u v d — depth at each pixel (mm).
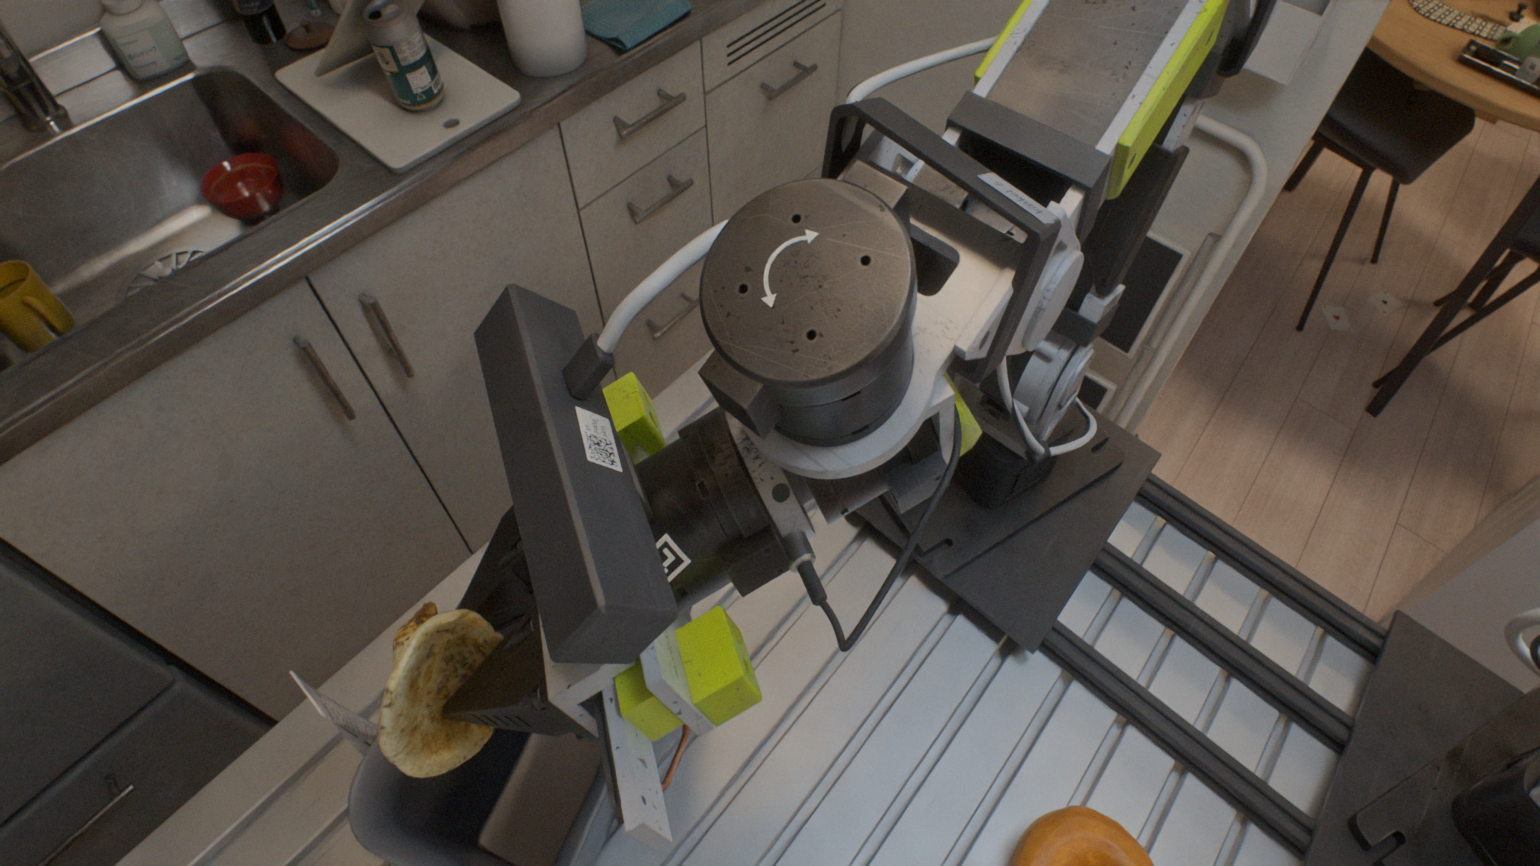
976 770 541
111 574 899
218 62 1106
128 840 1092
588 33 1163
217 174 1157
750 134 1460
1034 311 290
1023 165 340
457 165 985
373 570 1248
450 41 1145
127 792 998
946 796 531
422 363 1116
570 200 1184
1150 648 594
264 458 986
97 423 805
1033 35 316
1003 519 614
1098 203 313
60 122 1018
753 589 282
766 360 201
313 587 1163
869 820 522
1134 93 296
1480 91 1375
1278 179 1138
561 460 221
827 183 216
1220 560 638
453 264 1071
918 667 595
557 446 224
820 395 202
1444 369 1960
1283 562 615
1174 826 522
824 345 199
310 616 1188
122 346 789
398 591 1322
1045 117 306
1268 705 570
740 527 274
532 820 514
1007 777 550
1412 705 545
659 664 243
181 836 506
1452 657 565
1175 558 638
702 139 1358
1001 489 597
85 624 887
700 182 1415
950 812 525
